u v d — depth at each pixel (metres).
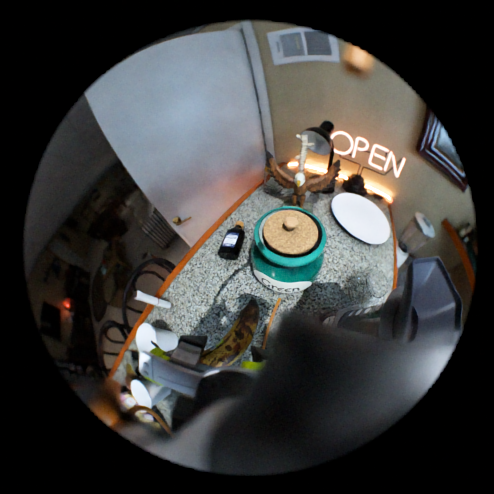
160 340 0.213
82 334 0.796
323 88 0.222
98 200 3.898
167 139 0.415
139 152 0.380
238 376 0.066
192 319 0.312
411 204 0.318
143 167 0.448
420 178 0.200
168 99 0.257
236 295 0.333
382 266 0.277
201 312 0.320
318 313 0.268
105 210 3.108
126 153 0.339
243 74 0.267
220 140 0.550
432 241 0.275
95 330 1.204
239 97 0.380
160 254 1.929
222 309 0.318
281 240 0.206
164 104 0.268
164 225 1.735
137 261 1.977
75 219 2.821
